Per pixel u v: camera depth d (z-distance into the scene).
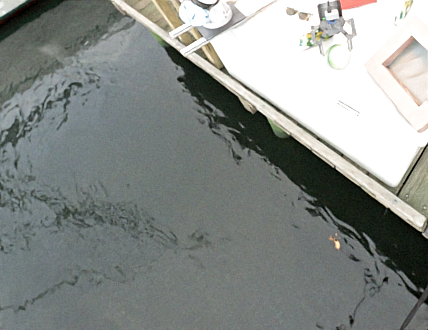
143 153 2.682
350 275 1.849
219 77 1.625
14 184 2.706
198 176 2.448
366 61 0.811
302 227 2.070
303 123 1.387
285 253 1.986
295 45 0.955
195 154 2.584
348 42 0.834
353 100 0.799
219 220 2.195
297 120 1.423
